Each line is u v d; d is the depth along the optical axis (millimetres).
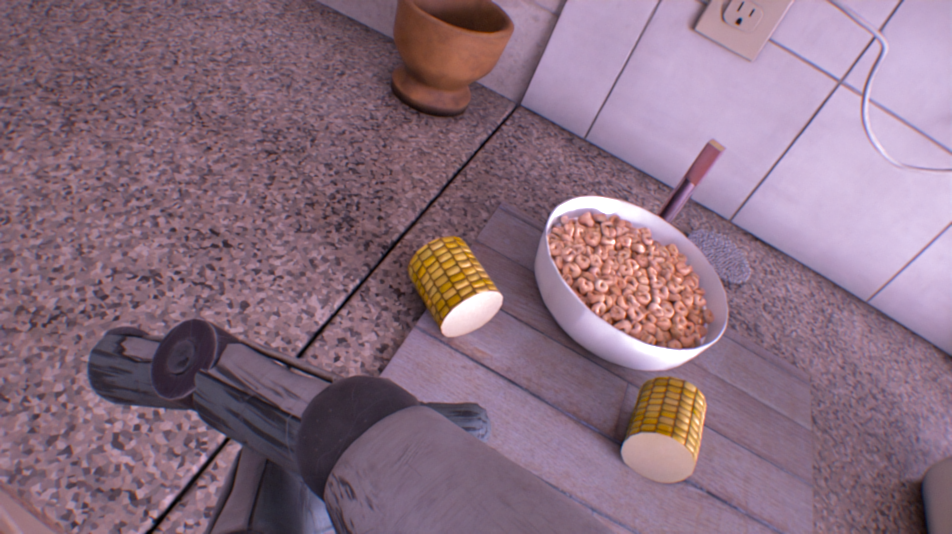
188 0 639
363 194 511
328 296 425
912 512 468
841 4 428
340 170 523
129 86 507
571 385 439
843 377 564
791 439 476
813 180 624
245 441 101
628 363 444
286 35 651
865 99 486
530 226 552
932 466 485
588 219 511
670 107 643
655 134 667
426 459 79
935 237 602
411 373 400
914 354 642
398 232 494
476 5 632
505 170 607
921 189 580
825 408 523
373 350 407
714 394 482
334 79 620
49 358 324
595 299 446
